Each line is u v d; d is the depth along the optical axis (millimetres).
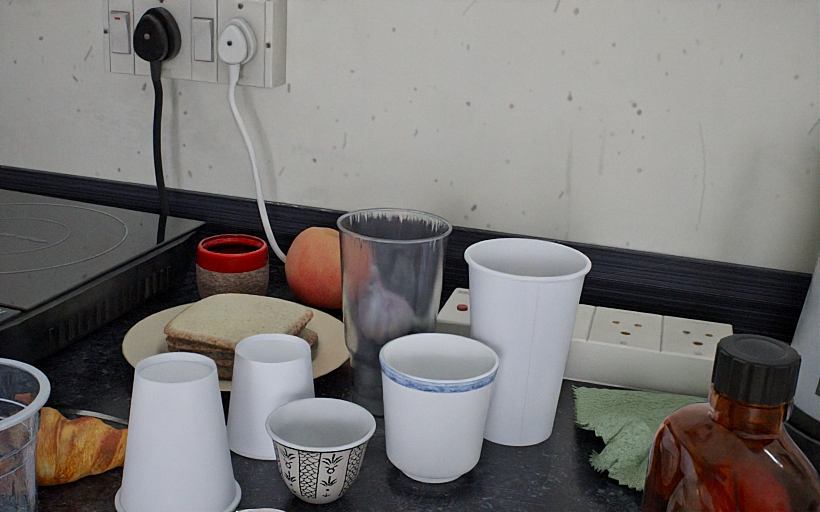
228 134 1069
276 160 1062
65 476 644
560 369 727
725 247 957
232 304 839
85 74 1096
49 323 790
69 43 1091
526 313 693
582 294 997
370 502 654
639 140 951
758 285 946
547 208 995
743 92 912
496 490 677
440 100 994
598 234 988
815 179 916
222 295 865
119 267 882
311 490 631
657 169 954
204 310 827
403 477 686
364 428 655
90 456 655
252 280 933
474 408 656
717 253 961
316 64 1019
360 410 665
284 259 1040
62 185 1131
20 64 1116
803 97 899
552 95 961
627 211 973
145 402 600
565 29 940
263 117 1052
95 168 1127
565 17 937
